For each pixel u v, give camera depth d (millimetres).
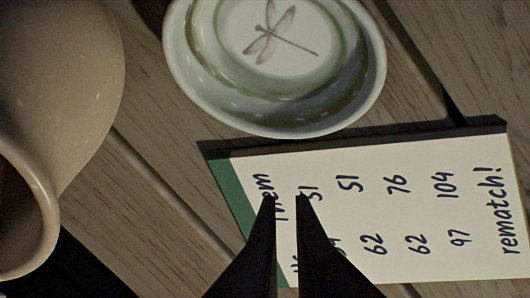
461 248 498
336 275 222
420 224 491
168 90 469
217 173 493
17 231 394
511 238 486
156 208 535
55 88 368
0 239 399
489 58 418
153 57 456
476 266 506
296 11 408
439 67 426
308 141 474
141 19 440
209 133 485
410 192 476
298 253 252
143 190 526
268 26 416
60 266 1939
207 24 420
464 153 450
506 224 479
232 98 442
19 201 408
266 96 442
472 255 501
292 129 440
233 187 499
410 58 428
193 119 480
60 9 376
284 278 546
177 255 562
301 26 413
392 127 458
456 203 475
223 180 496
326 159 471
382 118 455
